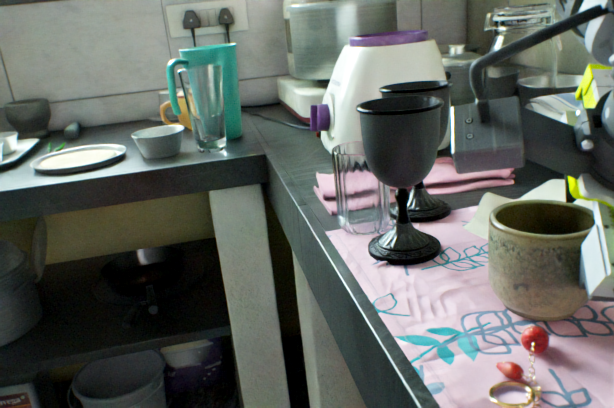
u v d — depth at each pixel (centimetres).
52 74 150.9
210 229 175.7
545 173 80.5
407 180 54.3
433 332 44.9
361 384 53.7
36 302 134.4
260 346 125.4
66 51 149.7
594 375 38.2
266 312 122.8
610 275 33.1
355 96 89.2
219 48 115.0
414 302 49.5
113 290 142.6
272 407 131.4
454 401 37.0
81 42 149.8
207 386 172.1
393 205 71.1
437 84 67.3
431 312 47.8
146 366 156.7
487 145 33.5
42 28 146.7
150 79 156.5
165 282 142.1
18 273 127.5
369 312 48.8
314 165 96.3
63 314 137.4
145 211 169.5
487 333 44.0
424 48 89.3
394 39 88.4
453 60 110.4
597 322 44.0
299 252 82.2
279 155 105.3
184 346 166.9
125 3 148.9
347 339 57.0
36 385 143.5
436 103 55.1
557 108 81.4
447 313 47.4
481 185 76.7
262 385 128.9
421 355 42.1
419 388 38.7
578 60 124.0
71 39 149.0
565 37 127.0
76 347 122.5
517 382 37.5
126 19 150.2
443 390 38.2
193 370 167.9
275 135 122.8
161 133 118.7
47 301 144.9
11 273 124.8
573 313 45.1
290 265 185.8
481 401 36.8
